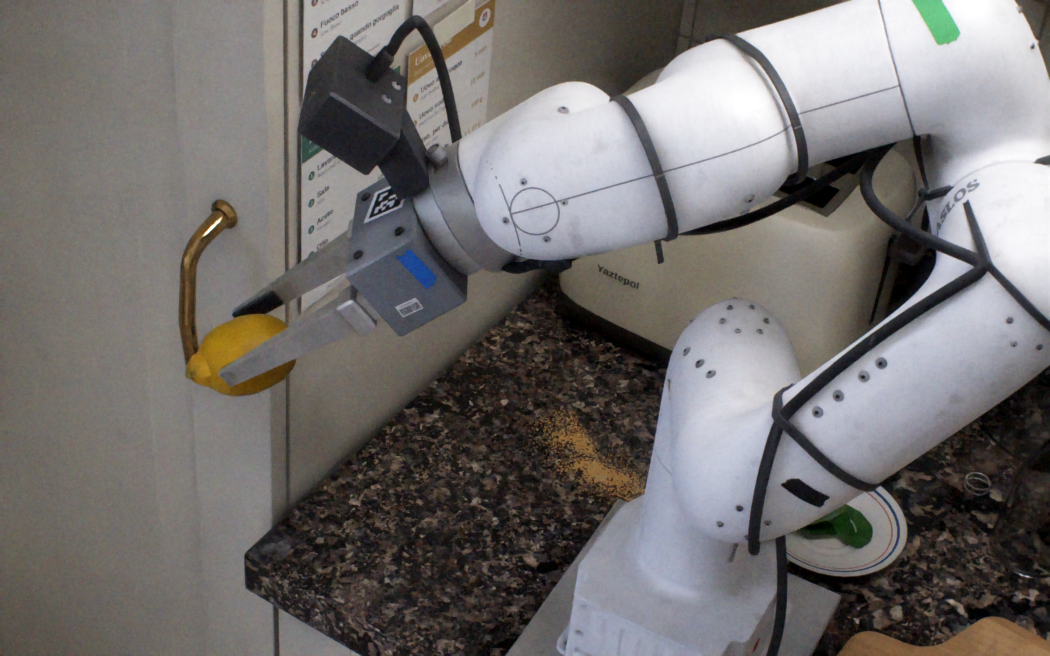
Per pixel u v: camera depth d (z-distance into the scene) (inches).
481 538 50.80
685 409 39.58
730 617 44.81
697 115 34.28
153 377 50.29
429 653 47.40
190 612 56.66
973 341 34.39
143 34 42.68
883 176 53.64
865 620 49.76
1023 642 48.85
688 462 38.42
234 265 45.27
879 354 35.21
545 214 35.31
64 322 51.22
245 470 50.07
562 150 34.90
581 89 37.52
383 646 48.08
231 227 44.33
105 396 52.14
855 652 48.00
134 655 59.95
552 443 54.11
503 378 56.20
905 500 53.64
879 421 35.75
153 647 58.89
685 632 44.28
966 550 52.26
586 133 34.77
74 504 56.65
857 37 35.16
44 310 51.46
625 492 52.78
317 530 50.44
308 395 49.27
